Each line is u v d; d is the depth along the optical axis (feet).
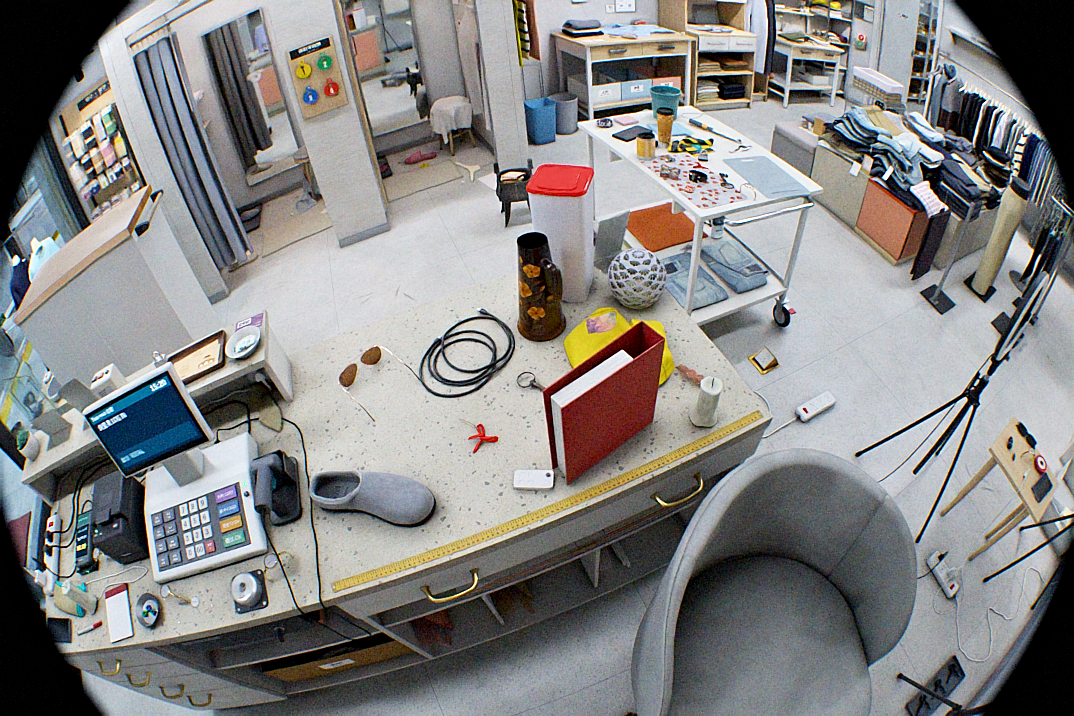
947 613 4.438
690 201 5.766
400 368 4.007
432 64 12.128
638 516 4.019
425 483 3.321
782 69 15.997
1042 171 7.776
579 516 3.199
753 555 4.156
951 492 5.575
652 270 3.943
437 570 3.003
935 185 8.263
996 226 7.005
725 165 6.388
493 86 9.276
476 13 7.957
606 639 5.159
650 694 2.858
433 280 9.423
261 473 3.000
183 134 7.411
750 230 9.824
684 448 3.333
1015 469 3.899
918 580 4.881
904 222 8.200
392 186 12.150
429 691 4.842
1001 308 7.930
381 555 2.992
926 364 7.169
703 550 2.983
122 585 2.707
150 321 6.073
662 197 10.777
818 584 3.724
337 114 8.382
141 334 6.094
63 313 4.926
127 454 2.687
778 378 7.306
